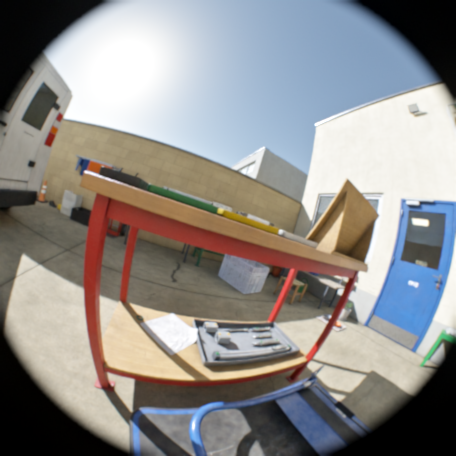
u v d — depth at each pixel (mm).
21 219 864
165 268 2024
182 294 1528
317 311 1949
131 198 277
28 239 750
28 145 618
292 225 3924
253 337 841
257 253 433
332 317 669
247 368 557
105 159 2401
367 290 1756
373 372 569
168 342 595
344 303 649
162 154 2794
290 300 2083
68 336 397
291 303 2110
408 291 1110
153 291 1351
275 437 182
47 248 898
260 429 223
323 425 190
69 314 531
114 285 1120
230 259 2420
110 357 347
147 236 2863
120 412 206
